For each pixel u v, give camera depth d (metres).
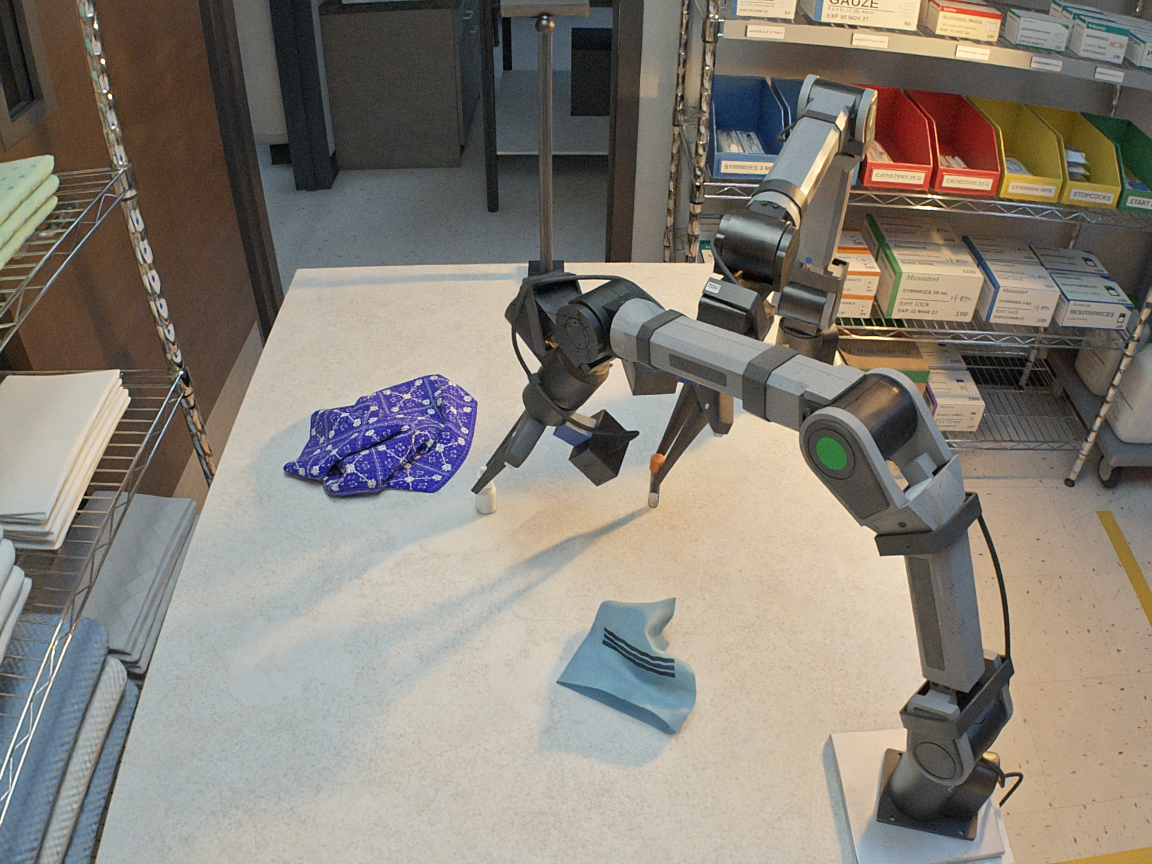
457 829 0.769
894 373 0.644
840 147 0.943
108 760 1.055
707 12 1.466
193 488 1.926
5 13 1.114
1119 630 1.856
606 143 3.245
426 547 1.028
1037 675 1.777
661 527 1.055
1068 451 2.327
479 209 3.327
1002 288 1.870
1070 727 1.672
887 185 1.699
